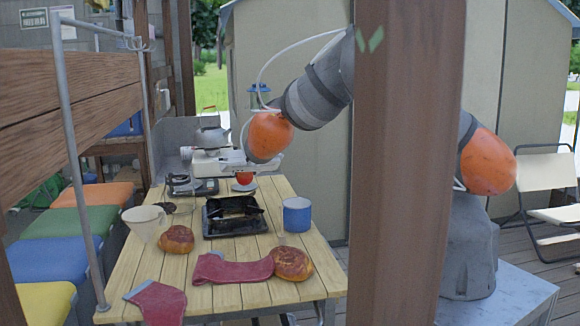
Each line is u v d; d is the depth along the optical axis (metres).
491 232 0.956
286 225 1.041
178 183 1.149
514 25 2.252
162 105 3.356
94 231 1.486
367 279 0.569
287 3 1.965
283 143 1.013
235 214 1.168
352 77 0.726
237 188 1.367
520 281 1.008
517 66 2.337
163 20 3.086
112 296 0.754
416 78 0.467
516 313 0.876
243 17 1.941
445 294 0.962
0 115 0.564
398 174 0.498
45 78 0.744
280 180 1.479
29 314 0.942
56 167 0.783
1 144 0.564
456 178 0.907
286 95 0.919
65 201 1.786
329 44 0.846
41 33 2.982
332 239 2.398
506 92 2.369
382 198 0.506
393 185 0.501
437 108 0.484
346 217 2.356
